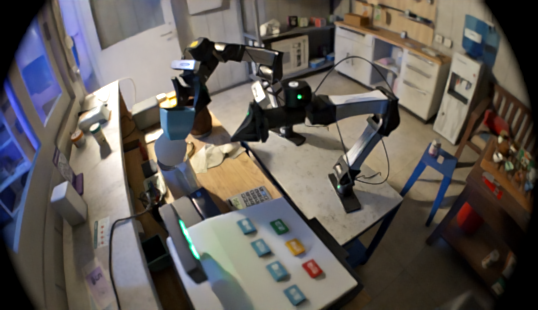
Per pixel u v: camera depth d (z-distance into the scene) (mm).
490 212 834
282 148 1178
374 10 2452
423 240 1392
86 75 1980
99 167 699
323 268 524
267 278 487
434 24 1844
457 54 1535
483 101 1535
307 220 685
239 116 2622
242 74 3077
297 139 1201
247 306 430
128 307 378
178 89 698
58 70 881
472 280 1062
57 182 597
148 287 415
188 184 825
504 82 1366
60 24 863
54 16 734
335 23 2695
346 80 3077
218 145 1095
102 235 507
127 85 2206
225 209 843
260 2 2548
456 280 1110
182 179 797
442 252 1289
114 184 635
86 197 605
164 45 2195
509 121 1444
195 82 650
